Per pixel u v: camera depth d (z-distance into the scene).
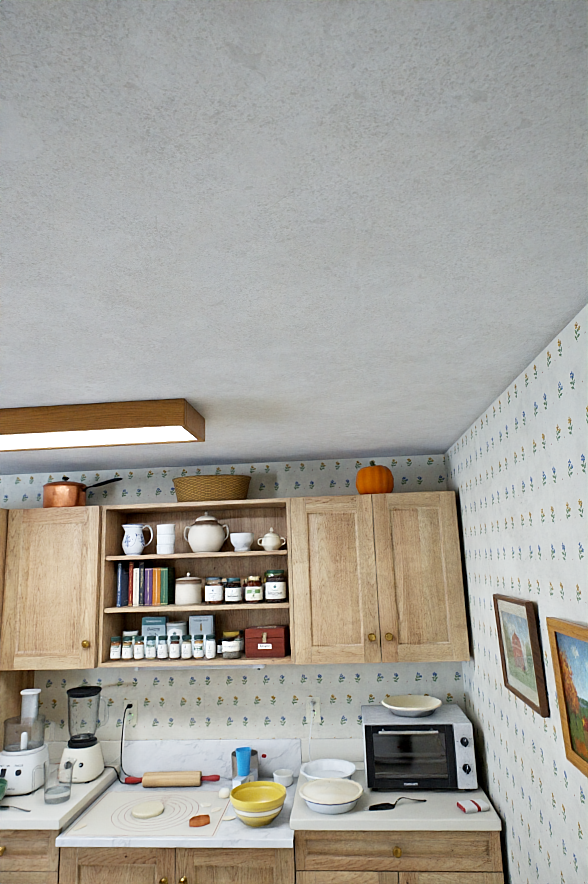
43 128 0.686
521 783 1.899
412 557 2.606
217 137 0.710
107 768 2.775
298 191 0.820
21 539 2.780
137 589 2.819
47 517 2.789
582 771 1.318
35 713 2.664
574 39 0.591
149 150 0.728
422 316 1.263
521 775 1.895
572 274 1.094
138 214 0.861
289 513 2.721
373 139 0.722
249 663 2.606
